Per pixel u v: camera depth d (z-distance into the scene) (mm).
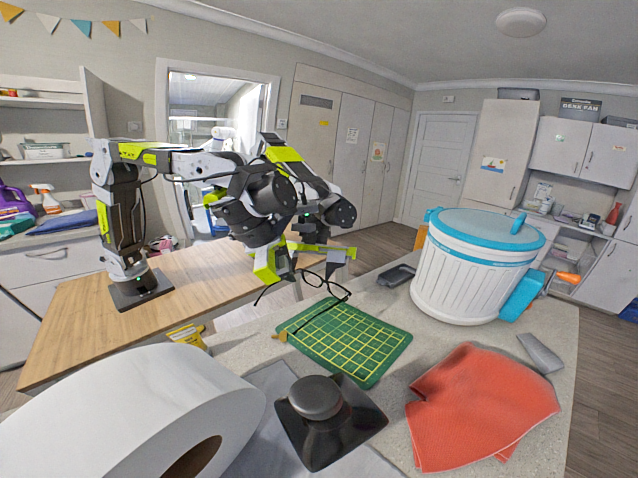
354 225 2822
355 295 511
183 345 160
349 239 2607
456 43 1249
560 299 1623
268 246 278
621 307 1231
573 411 592
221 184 212
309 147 1902
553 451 138
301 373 266
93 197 654
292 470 115
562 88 1529
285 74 1383
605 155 1263
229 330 320
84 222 510
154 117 872
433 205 2935
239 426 125
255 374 241
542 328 408
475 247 352
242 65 1110
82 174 667
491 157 1781
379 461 138
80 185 673
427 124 2661
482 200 1943
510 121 1576
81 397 57
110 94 630
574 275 376
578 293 1487
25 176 457
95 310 234
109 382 74
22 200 413
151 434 57
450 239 382
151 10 543
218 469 92
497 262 348
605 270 1319
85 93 458
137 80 697
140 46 613
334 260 423
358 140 2303
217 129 1617
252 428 143
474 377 263
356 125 2188
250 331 333
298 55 1358
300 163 474
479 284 376
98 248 555
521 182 1688
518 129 1557
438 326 424
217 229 2127
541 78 1558
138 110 781
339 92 1841
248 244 272
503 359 286
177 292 368
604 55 874
